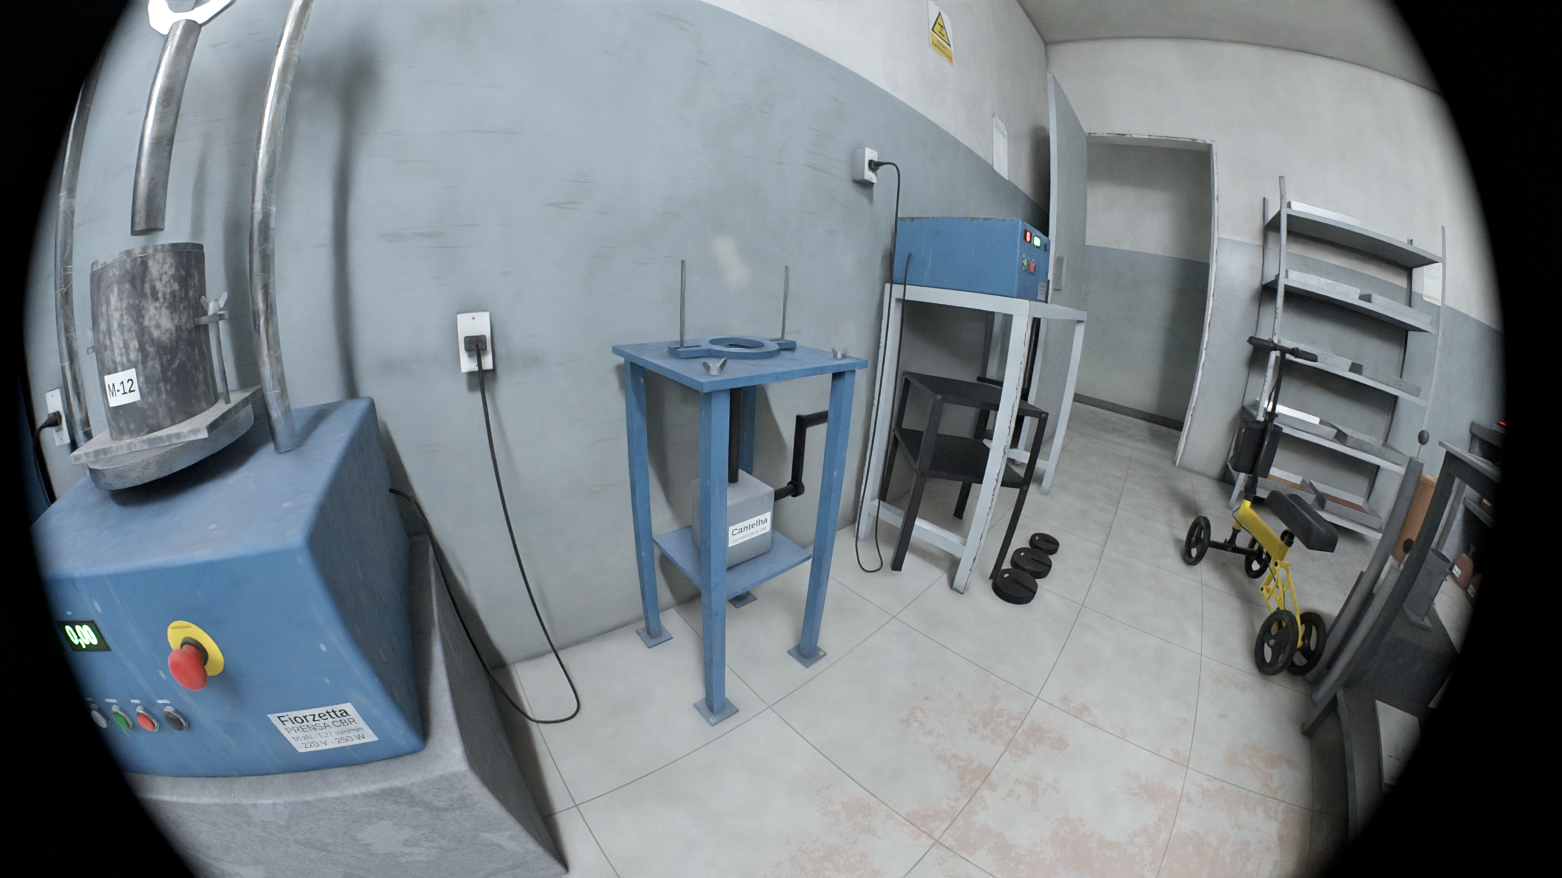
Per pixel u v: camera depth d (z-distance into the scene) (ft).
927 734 2.266
